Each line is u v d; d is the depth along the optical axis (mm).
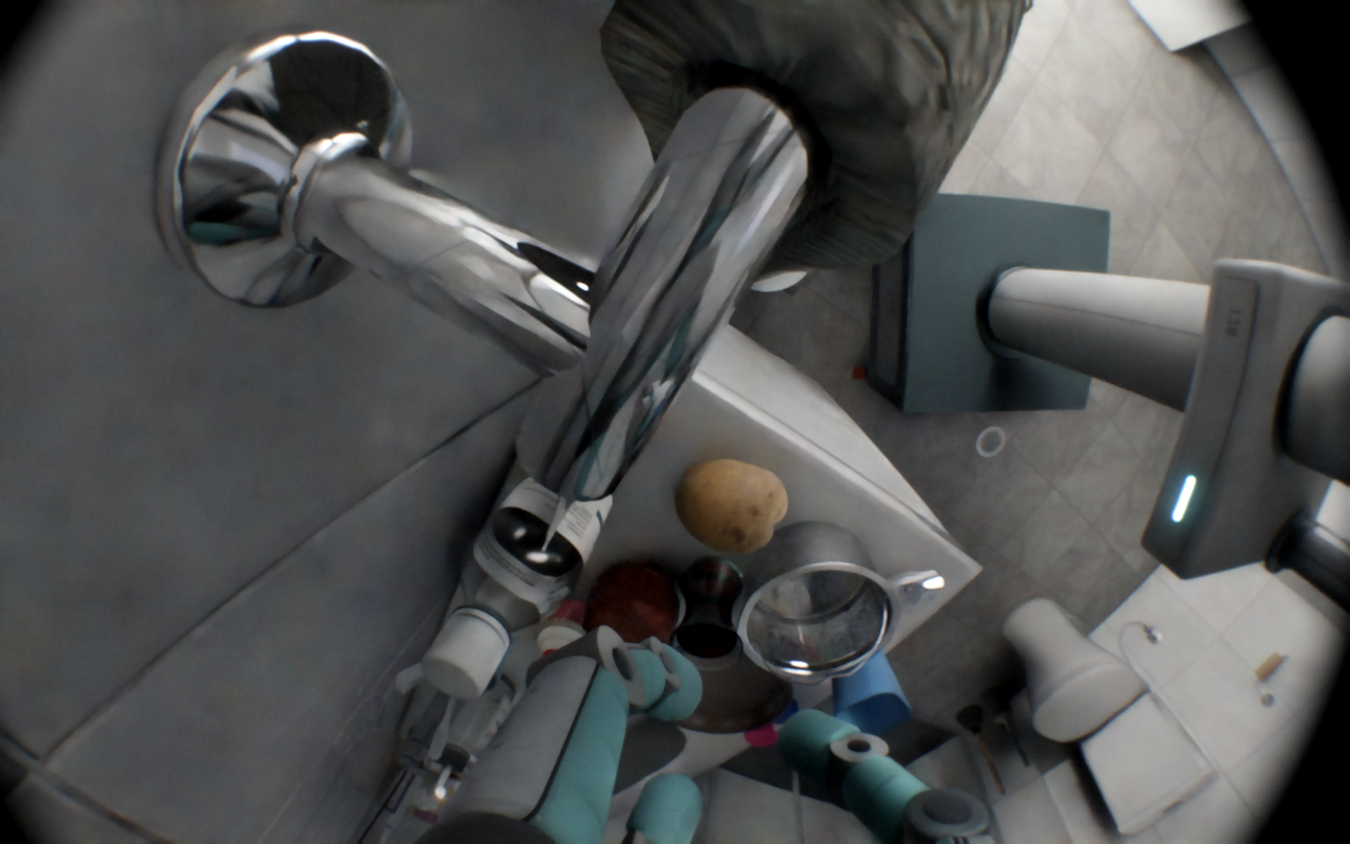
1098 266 620
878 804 87
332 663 194
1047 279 549
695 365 51
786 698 418
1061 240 626
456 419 203
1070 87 679
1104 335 413
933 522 401
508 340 50
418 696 604
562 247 204
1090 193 771
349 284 86
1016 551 1190
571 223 195
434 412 173
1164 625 952
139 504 54
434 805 894
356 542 160
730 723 459
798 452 339
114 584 51
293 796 216
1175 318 298
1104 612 1201
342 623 185
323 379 95
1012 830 1033
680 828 120
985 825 63
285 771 183
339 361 97
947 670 1427
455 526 322
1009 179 826
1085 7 565
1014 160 804
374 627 242
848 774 103
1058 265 646
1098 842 721
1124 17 532
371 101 50
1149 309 338
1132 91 616
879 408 1123
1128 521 1059
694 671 142
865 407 1130
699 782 1780
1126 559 1107
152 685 66
